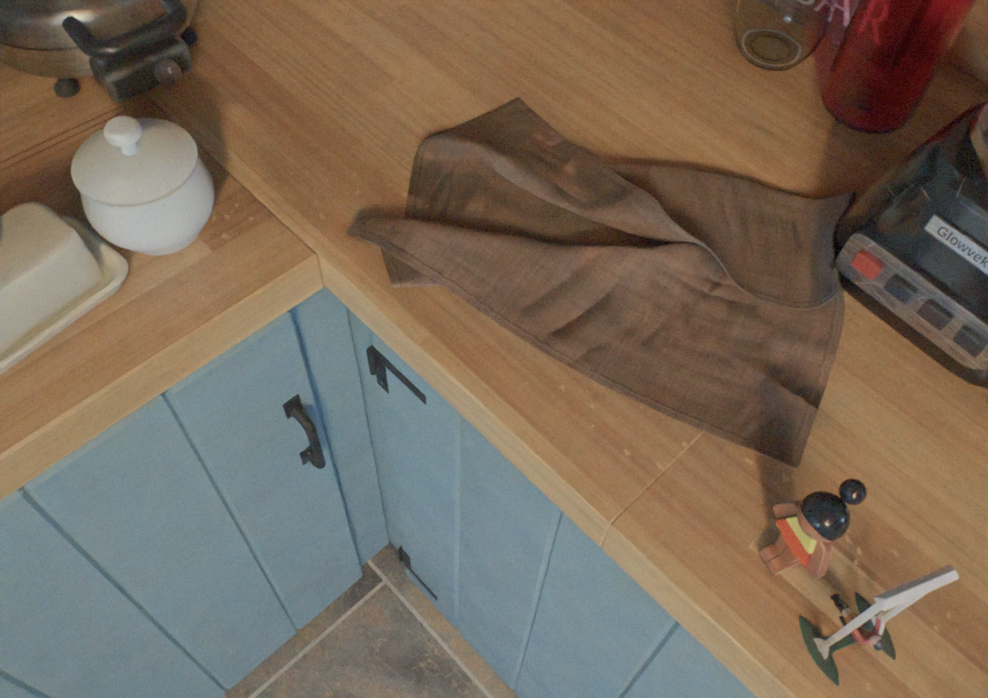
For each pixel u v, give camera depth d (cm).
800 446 61.4
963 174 59.0
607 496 58.6
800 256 71.2
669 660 70.9
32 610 76.3
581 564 73.1
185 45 76.2
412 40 84.6
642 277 67.5
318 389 92.1
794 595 55.4
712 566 56.3
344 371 93.6
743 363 65.1
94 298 64.0
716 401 63.1
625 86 82.3
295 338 78.8
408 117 78.5
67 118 76.3
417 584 132.9
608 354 65.0
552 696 109.4
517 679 121.0
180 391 71.7
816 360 65.5
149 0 74.3
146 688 103.9
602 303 67.5
